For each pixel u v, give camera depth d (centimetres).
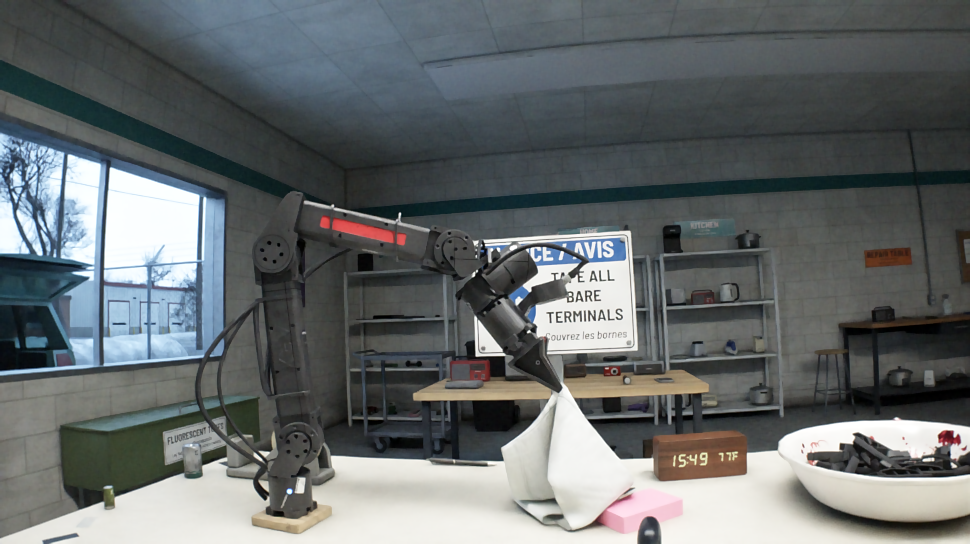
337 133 524.5
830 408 506.2
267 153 481.1
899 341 516.6
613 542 59.6
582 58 375.5
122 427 247.0
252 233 452.9
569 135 564.1
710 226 568.1
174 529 63.1
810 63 374.2
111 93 296.4
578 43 364.4
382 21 324.5
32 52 238.3
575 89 444.7
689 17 327.3
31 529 57.8
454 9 315.9
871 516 53.5
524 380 309.7
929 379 459.6
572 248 97.8
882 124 520.6
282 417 68.8
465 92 429.8
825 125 530.5
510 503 75.9
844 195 543.1
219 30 313.9
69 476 241.3
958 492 47.2
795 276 546.0
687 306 522.1
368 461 102.1
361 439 510.0
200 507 72.4
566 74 402.0
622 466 67.5
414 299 620.8
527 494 71.4
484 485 85.2
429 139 559.6
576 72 398.7
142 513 67.9
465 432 533.4
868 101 458.2
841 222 541.3
